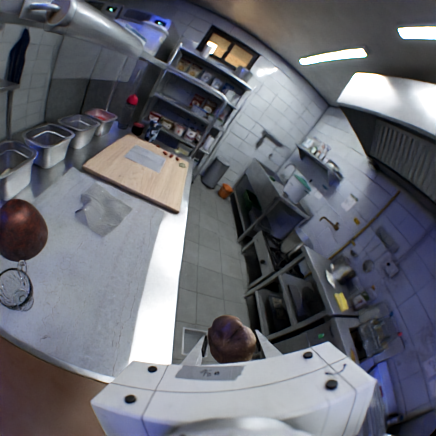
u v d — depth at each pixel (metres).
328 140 2.188
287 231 2.413
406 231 0.888
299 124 2.619
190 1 1.411
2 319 0.156
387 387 0.416
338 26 0.646
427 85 0.297
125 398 0.051
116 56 1.454
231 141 2.908
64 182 0.467
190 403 0.052
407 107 0.474
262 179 2.394
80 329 0.250
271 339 1.166
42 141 0.471
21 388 0.097
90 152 0.648
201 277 1.635
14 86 0.658
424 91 0.331
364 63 0.807
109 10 1.034
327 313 0.870
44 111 1.757
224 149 3.004
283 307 1.594
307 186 1.943
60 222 0.378
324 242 1.761
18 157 0.346
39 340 0.185
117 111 1.906
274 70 2.093
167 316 0.378
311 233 1.995
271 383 0.058
